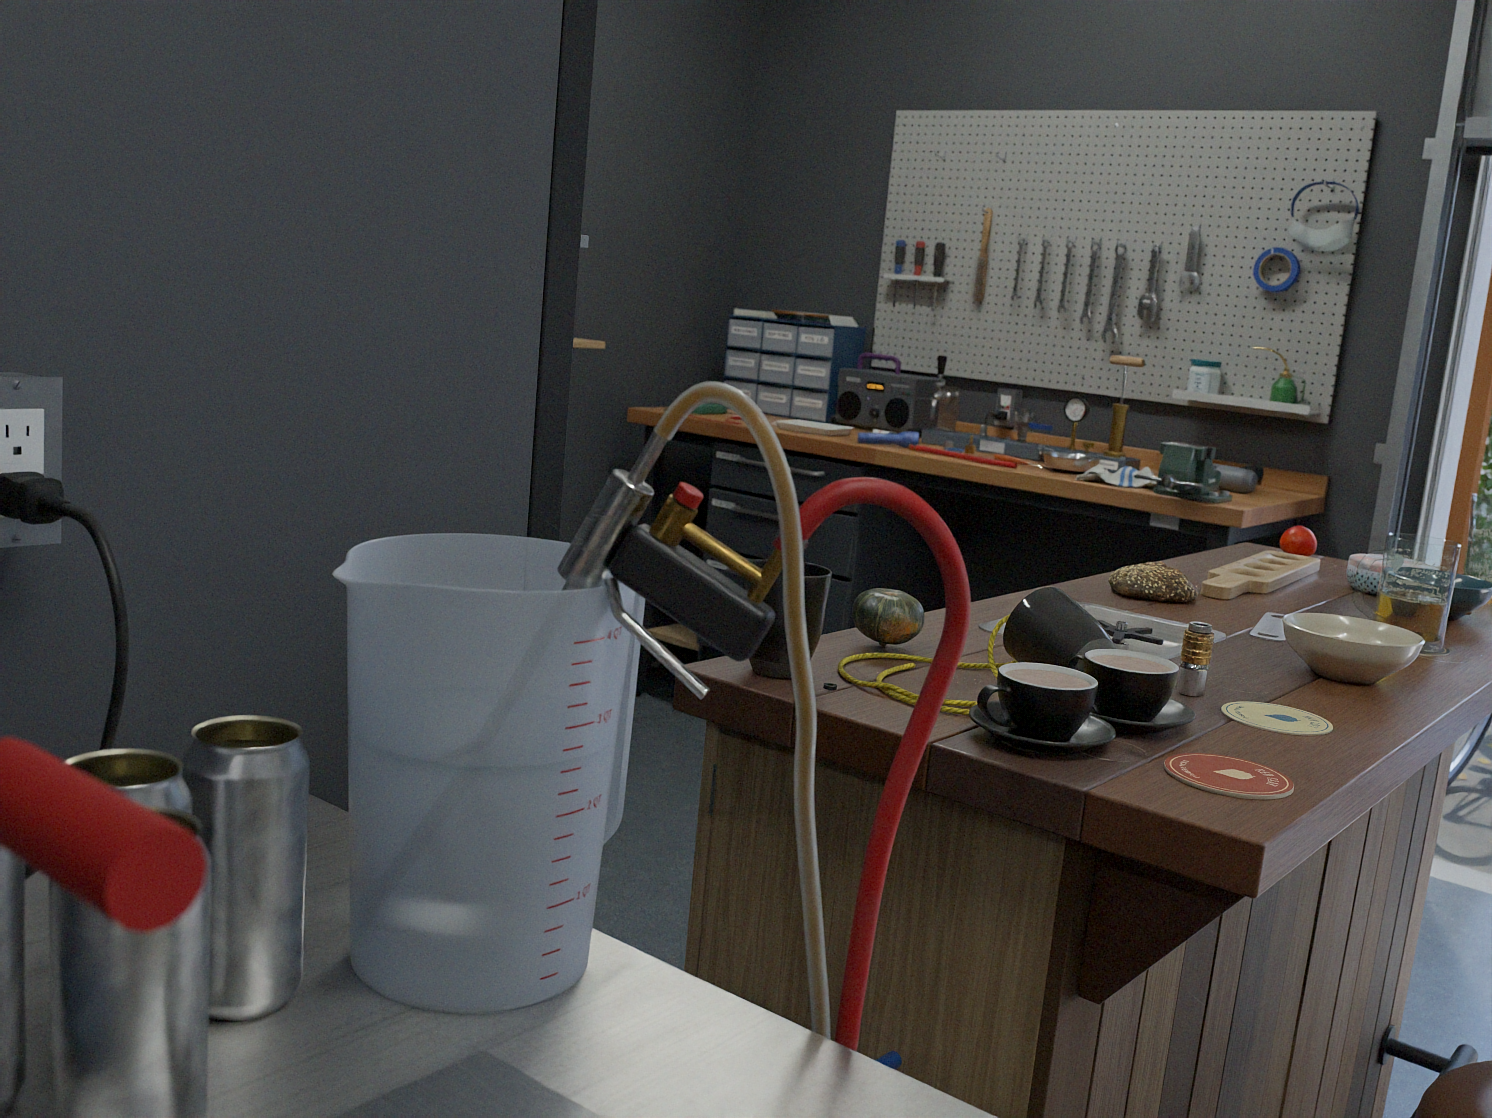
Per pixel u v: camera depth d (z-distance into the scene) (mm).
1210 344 3849
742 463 4150
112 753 730
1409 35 3499
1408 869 2167
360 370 1137
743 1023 833
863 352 4566
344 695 1183
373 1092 728
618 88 4267
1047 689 1154
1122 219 3972
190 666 1066
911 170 4375
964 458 3750
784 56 4660
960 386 4359
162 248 990
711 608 770
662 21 4358
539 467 1306
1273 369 3750
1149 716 1256
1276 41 3697
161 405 1011
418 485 1203
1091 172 4017
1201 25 3814
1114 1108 1321
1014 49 4157
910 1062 1268
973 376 4302
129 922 349
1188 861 1040
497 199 1214
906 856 1253
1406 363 3431
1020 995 1193
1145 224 3933
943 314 4348
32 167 912
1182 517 3333
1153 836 1056
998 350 4243
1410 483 3585
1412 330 3417
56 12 905
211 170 1008
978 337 4281
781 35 4661
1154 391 3956
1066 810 1098
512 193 1225
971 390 4337
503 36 1187
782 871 1340
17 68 893
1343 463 3683
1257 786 1121
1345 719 1364
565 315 1297
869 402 4319
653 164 4440
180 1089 640
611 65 4228
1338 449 3688
